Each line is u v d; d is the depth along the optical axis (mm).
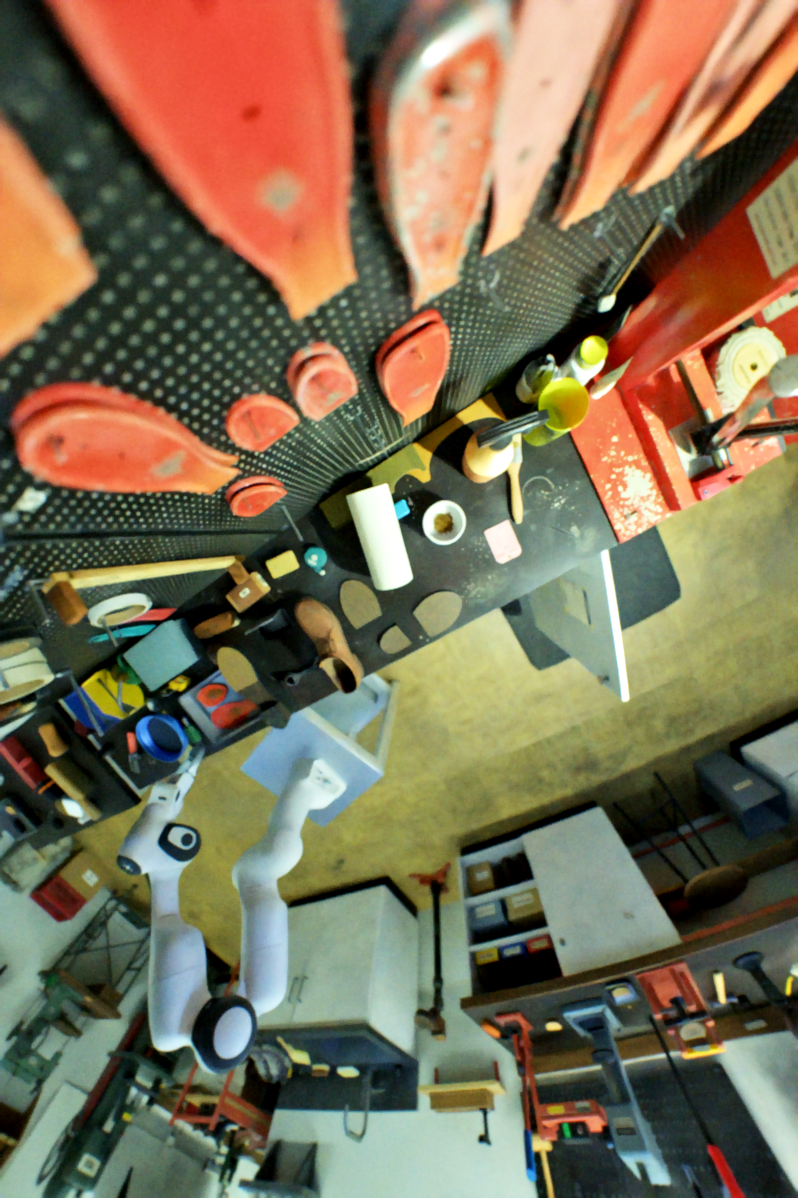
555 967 1364
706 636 1512
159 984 482
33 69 68
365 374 321
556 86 130
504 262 260
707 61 139
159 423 199
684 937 1069
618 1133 794
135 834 639
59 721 992
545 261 287
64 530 261
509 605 1571
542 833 1777
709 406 544
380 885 2145
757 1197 795
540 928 1514
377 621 770
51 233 82
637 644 1561
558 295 371
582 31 115
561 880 1497
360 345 272
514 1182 984
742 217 270
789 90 212
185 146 85
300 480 501
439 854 2081
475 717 1763
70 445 170
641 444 603
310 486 555
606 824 1619
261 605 791
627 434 602
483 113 119
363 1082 1419
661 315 420
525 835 1824
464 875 1869
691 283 356
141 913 2777
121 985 2391
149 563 446
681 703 1620
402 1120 1261
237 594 761
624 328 491
